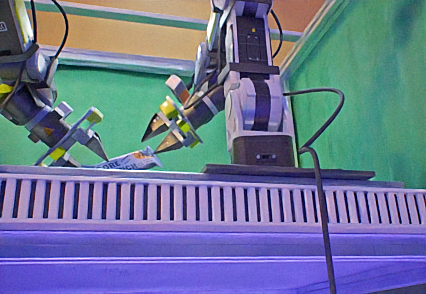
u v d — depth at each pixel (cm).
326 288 119.2
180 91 94.3
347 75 126.6
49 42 206.8
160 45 219.1
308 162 146.0
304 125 150.2
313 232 50.4
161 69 151.6
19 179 42.0
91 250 44.9
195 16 230.0
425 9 96.9
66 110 91.0
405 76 100.6
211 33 86.0
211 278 99.9
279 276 102.4
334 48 133.5
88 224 42.1
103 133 141.6
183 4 231.2
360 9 121.9
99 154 89.1
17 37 76.2
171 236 48.3
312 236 52.3
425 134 94.2
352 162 121.5
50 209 41.5
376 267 95.3
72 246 44.5
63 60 145.0
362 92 117.7
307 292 129.3
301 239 52.0
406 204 52.0
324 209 45.1
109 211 42.8
